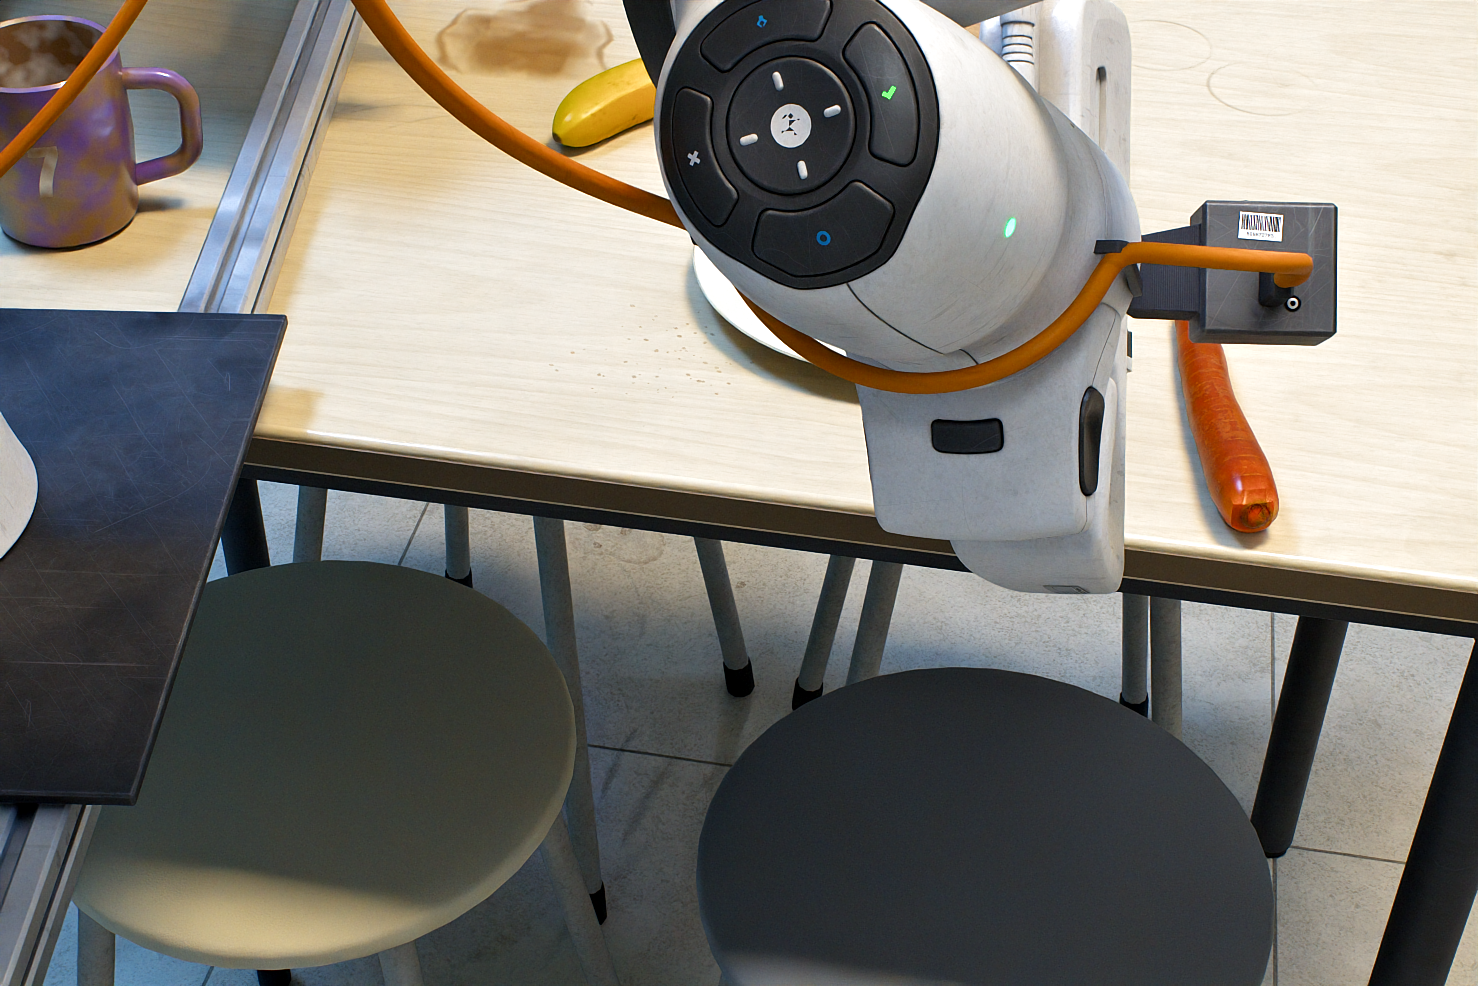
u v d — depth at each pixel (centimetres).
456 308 105.1
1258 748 185.6
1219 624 197.6
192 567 84.8
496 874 116.5
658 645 194.5
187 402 93.0
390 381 100.5
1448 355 103.1
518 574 201.7
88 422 91.8
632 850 175.9
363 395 99.6
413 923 113.8
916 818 118.9
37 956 73.2
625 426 98.1
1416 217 112.6
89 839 78.3
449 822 118.2
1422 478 95.9
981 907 114.1
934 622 197.3
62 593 83.5
